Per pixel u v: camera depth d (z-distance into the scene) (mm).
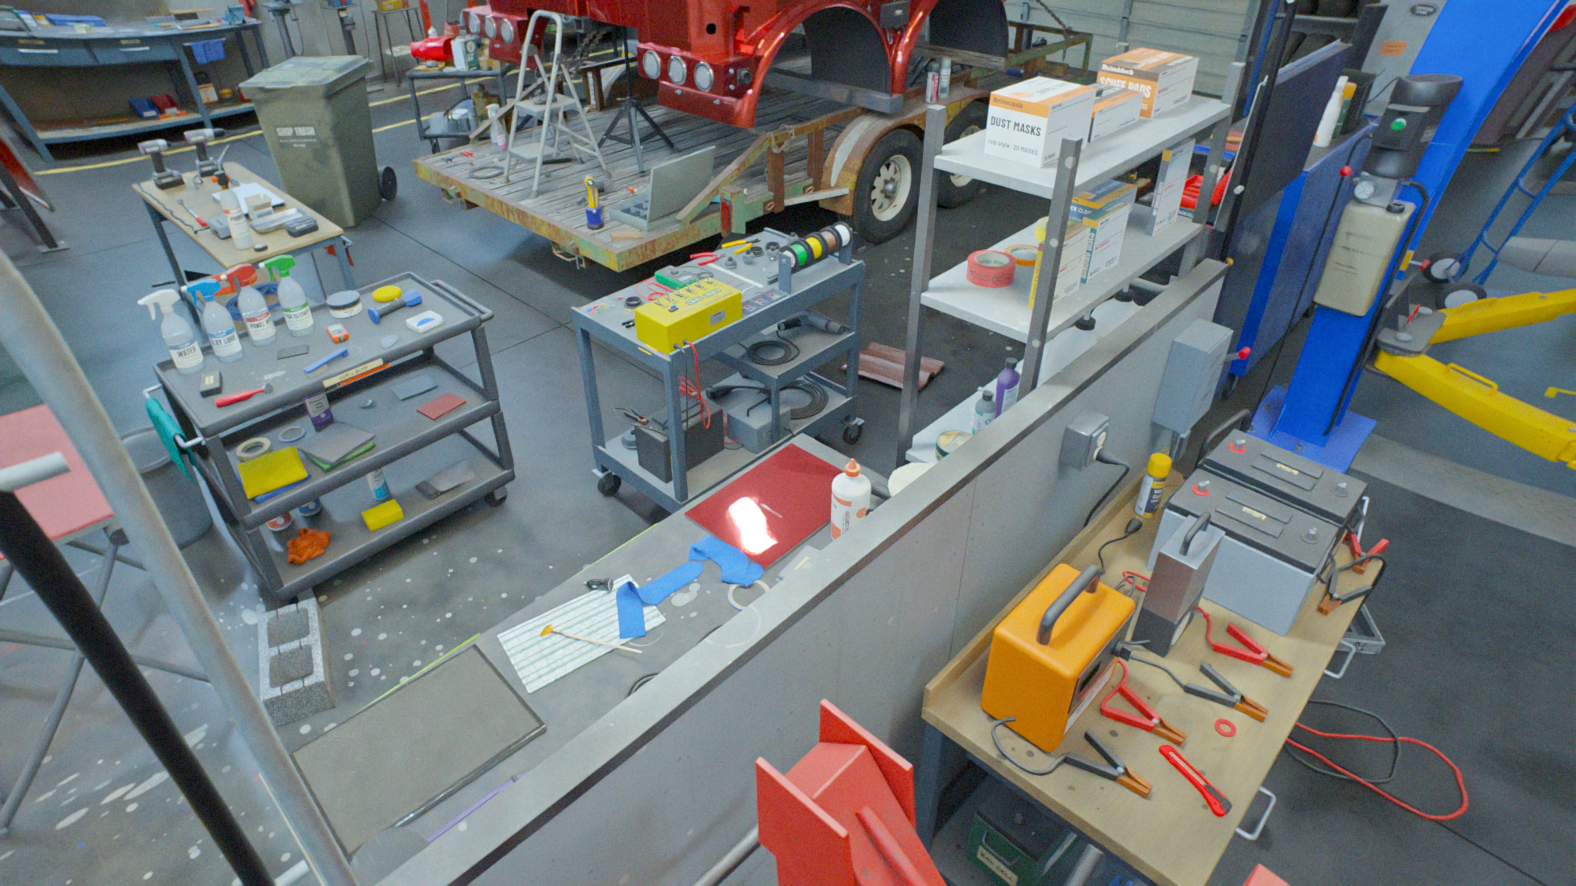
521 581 3227
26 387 4402
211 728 2699
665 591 1966
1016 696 1691
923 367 4379
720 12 4305
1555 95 7138
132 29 7600
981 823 2002
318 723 2716
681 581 1990
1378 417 4003
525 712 1691
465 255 5653
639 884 1408
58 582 637
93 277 5500
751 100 4391
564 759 1204
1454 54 2973
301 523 3296
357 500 3406
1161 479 2196
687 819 1438
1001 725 1761
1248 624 1963
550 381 4371
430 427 3233
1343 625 1952
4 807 2460
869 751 847
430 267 5510
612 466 3428
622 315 3109
